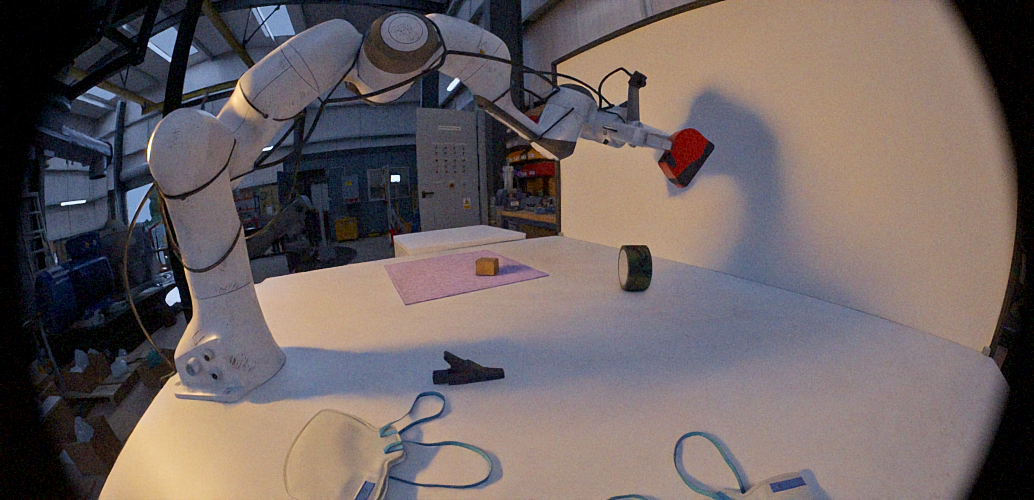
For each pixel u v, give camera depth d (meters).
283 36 6.028
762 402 0.251
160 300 1.817
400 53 0.303
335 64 0.308
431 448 0.244
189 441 0.151
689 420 0.257
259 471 0.164
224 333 0.256
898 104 0.207
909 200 0.245
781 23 0.396
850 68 0.288
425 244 1.314
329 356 0.393
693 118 0.741
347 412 0.279
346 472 0.181
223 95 5.649
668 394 0.305
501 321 0.532
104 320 0.796
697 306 0.546
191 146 0.164
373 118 9.212
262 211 7.689
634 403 0.299
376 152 7.231
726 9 0.511
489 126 3.246
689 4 0.589
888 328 0.287
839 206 0.421
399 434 0.257
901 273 0.282
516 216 2.215
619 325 0.496
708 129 0.708
